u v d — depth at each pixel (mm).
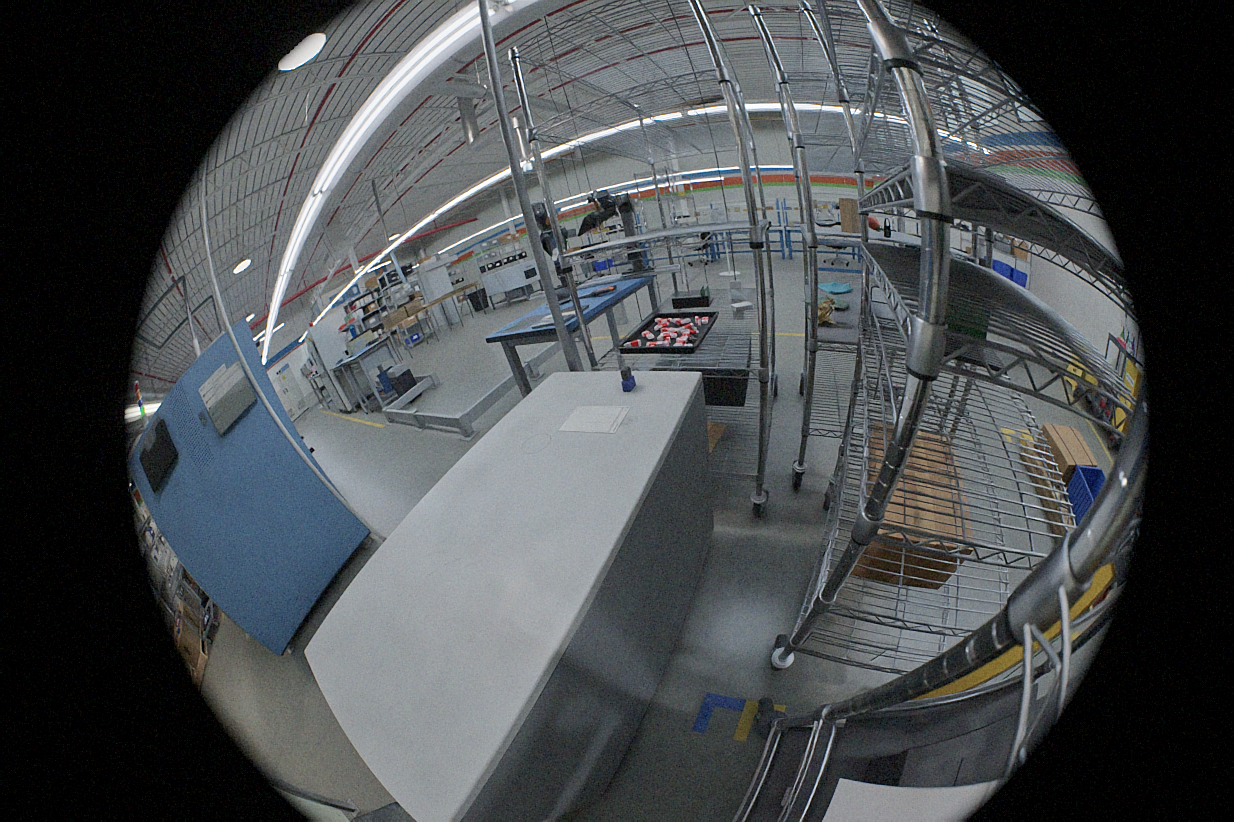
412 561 478
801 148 580
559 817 409
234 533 593
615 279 1640
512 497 583
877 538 299
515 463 672
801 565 1042
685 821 383
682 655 880
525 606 389
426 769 166
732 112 471
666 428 666
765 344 829
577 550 459
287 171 1762
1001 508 804
